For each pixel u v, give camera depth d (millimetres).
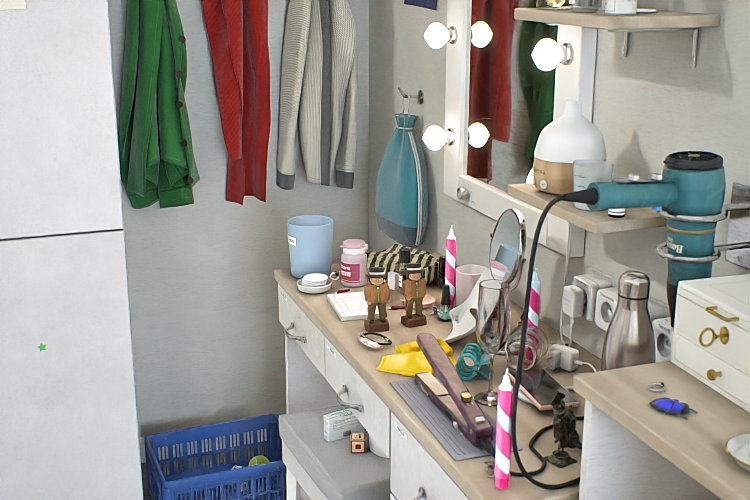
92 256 2377
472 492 1480
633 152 1795
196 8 2826
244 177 2899
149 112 2673
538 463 1549
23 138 2254
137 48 2649
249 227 3051
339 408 2429
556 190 1728
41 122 2258
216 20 2780
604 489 1421
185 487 2677
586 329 2004
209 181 2970
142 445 3103
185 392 3119
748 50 1494
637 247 1811
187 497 2918
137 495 2579
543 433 1647
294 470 2344
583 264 1991
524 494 1459
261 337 3160
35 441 2448
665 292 1745
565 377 1867
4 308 2338
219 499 2907
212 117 2923
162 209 2943
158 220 2947
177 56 2684
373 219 3141
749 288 1352
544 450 1590
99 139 2312
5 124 2233
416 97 2676
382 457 2191
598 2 1683
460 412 1631
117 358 2465
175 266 3002
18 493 2467
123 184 2828
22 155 2262
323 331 2147
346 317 2156
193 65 2864
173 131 2720
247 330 3137
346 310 2189
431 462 1632
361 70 3044
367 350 1995
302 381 2602
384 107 2955
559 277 2085
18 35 2194
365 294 2078
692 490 1481
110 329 2439
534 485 1484
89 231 2380
